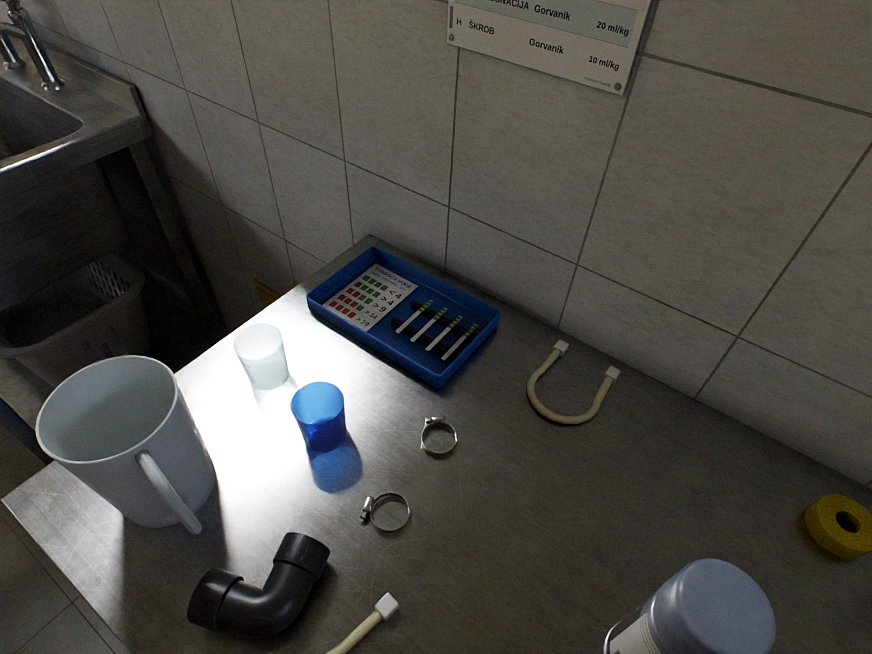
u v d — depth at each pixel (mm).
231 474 583
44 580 1318
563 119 556
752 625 335
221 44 823
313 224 973
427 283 791
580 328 722
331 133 792
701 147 490
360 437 620
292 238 1051
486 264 758
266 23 736
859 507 556
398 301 769
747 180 483
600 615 498
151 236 1542
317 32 690
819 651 483
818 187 452
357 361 698
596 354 719
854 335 507
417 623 489
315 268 1067
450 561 528
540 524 556
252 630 449
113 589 500
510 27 528
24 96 1197
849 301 492
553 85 540
